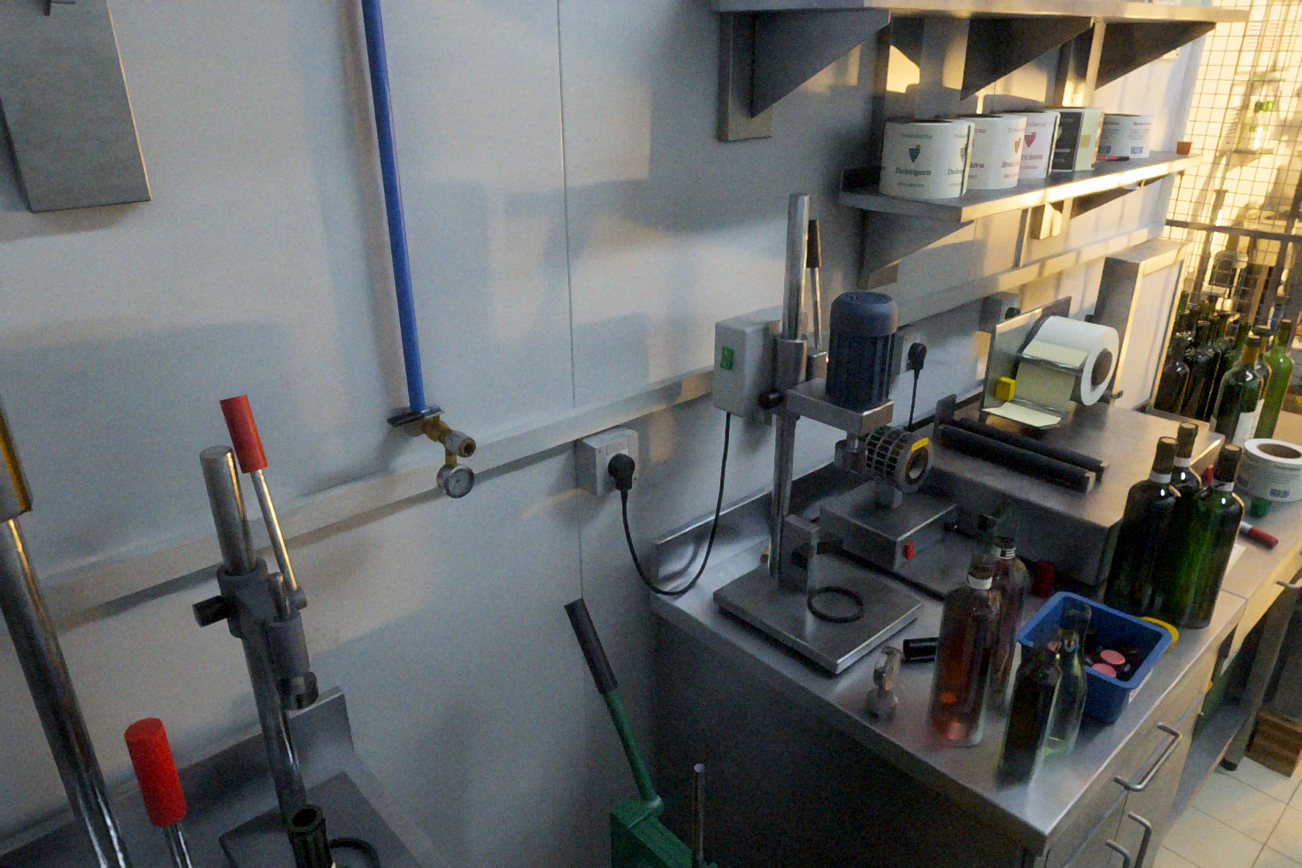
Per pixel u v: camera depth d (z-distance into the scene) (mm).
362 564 1161
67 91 784
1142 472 1645
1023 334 1833
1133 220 2567
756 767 1456
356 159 1000
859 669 1333
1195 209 4202
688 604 1489
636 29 1204
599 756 1620
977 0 1224
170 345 926
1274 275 3397
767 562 1552
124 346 897
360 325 1062
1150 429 1827
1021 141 1567
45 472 882
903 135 1457
